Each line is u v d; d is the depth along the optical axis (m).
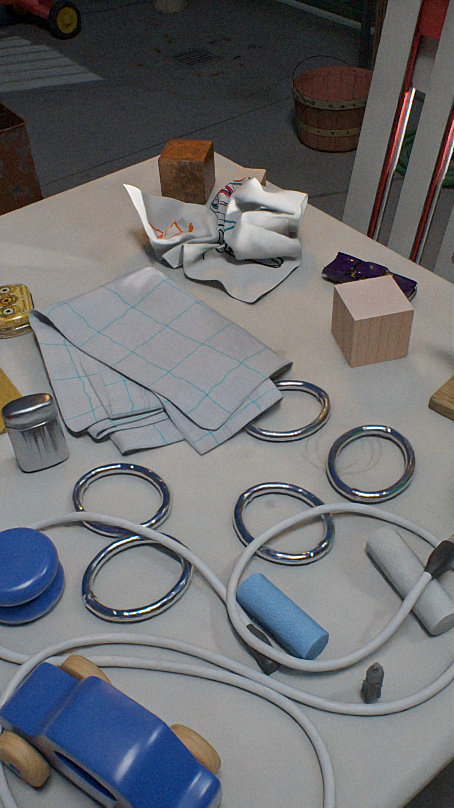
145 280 0.691
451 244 0.797
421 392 0.604
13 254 0.780
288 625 0.440
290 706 0.420
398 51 0.779
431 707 0.422
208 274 0.727
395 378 0.617
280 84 2.848
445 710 0.420
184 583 0.478
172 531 0.517
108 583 0.490
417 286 0.690
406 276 0.719
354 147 2.411
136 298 0.679
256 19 3.398
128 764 0.348
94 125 2.665
